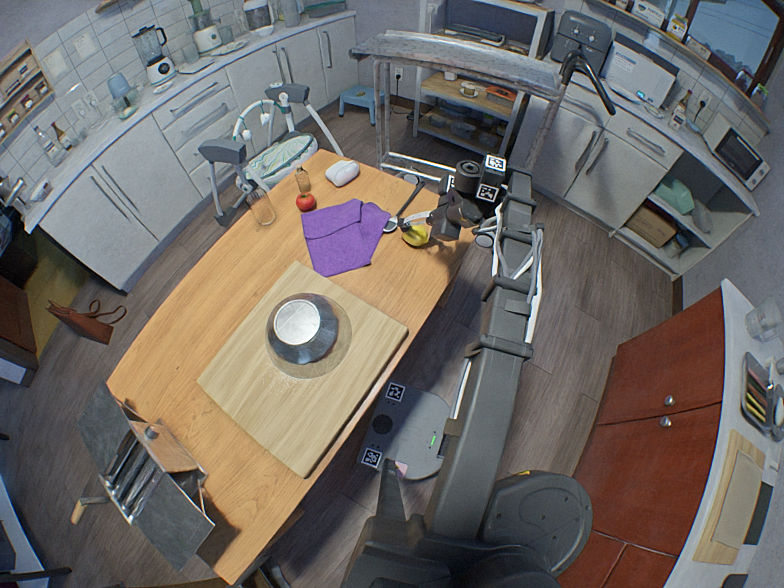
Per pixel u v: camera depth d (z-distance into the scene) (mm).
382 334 624
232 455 518
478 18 1280
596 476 733
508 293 300
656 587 201
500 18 1208
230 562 392
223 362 592
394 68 1937
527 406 1120
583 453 979
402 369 1219
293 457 501
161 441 457
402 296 697
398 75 1953
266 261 751
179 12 997
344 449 1061
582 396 1119
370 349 609
